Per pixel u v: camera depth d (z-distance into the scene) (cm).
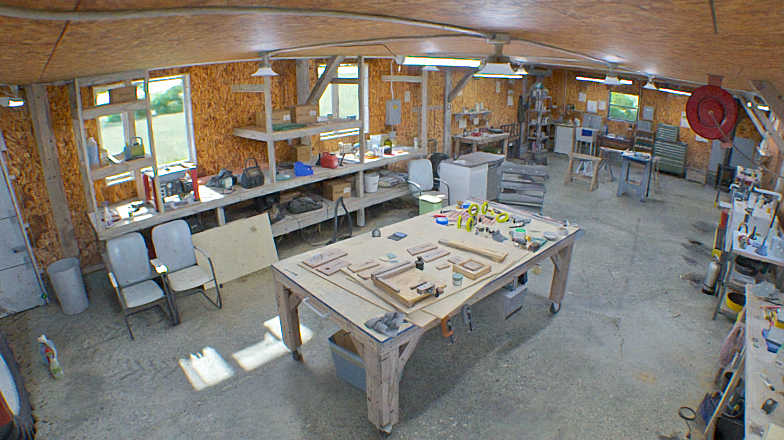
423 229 384.9
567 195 824.7
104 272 456.0
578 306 436.1
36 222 386.5
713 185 954.1
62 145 392.1
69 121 391.6
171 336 377.1
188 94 503.4
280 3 95.4
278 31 168.4
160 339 370.6
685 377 309.0
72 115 372.8
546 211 730.8
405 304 258.2
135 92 373.7
